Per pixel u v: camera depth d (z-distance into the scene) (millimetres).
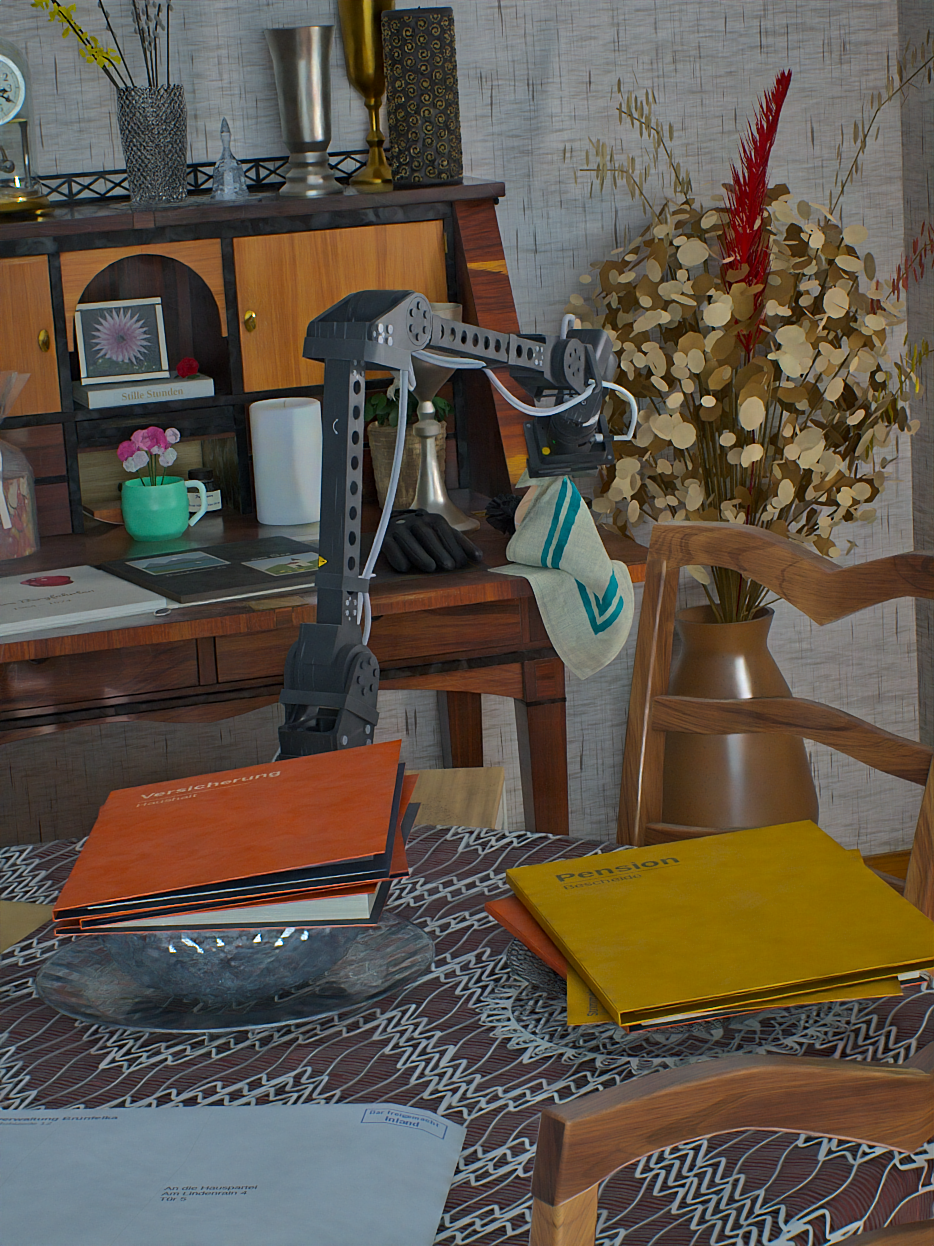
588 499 4123
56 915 2252
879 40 4928
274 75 4635
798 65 4893
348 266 4449
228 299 4403
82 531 4400
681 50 4828
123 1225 1912
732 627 4627
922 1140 1627
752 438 4757
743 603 4655
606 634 3915
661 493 4448
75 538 4362
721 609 4767
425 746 4911
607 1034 2262
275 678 4307
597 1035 2258
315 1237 1878
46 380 4344
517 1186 2000
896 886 2752
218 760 4808
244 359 4427
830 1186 1953
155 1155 2021
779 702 2875
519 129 4770
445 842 2766
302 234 4419
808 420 5013
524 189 4790
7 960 2517
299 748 3308
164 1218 1919
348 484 3322
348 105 4679
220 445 4546
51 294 4330
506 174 4777
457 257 4487
